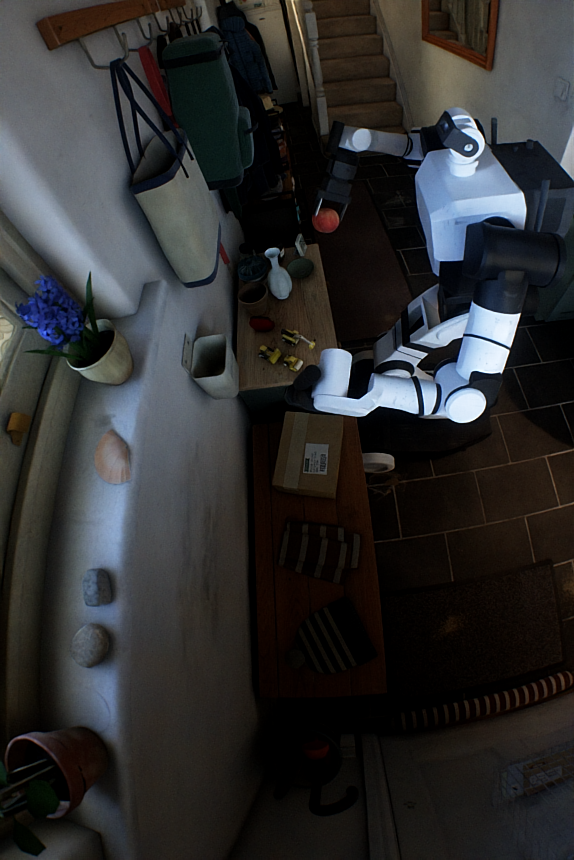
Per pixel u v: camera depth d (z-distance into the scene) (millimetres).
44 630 336
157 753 351
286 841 430
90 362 462
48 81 337
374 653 817
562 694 834
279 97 4034
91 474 440
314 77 2485
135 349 539
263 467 1205
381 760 777
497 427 1519
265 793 649
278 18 3066
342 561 973
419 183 637
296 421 1130
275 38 3300
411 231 2315
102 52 462
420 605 1211
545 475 1344
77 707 280
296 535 1030
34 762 195
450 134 453
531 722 741
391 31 2333
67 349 462
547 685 851
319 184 2840
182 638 538
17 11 247
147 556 497
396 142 878
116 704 281
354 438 1192
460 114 473
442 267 689
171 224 605
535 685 874
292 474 1043
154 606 480
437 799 515
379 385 633
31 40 287
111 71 422
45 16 299
